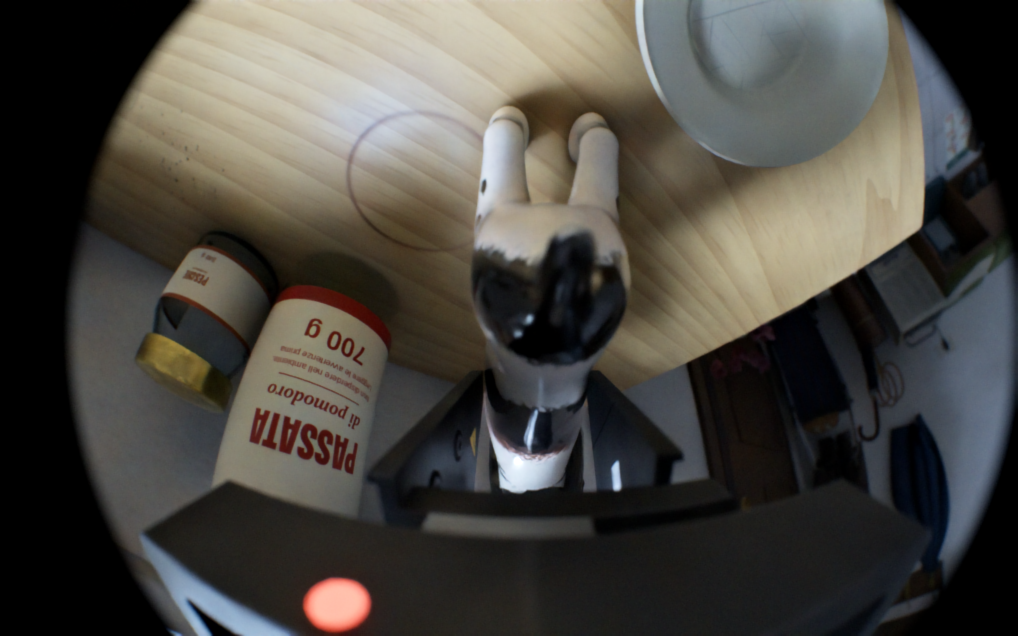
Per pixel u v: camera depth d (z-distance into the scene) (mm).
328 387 113
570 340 58
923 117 456
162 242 112
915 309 785
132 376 94
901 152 76
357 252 145
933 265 707
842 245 134
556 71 82
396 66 76
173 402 115
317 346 115
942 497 510
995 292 477
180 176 83
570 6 64
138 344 104
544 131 101
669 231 139
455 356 235
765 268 156
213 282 106
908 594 446
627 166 112
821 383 1127
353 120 90
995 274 475
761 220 128
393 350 228
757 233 135
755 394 956
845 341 1253
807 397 1161
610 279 60
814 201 114
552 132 101
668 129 98
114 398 78
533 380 68
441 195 122
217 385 105
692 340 220
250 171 96
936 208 734
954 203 588
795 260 148
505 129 75
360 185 114
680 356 240
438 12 63
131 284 105
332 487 100
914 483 692
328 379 114
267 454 84
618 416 72
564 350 59
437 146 104
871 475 911
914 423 787
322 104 81
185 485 102
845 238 129
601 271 58
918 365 857
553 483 114
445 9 62
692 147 103
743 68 70
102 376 73
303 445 95
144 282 115
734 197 120
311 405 104
